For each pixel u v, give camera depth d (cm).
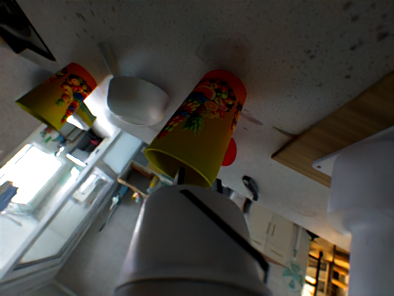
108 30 25.1
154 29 21.3
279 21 14.9
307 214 43.3
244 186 47.9
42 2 26.9
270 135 26.8
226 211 10.7
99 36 27.0
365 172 17.1
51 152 383.2
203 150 16.1
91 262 246.2
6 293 163.2
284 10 14.2
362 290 14.5
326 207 36.2
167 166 22.2
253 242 242.6
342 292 373.3
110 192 281.1
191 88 26.6
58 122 34.5
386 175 15.6
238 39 17.7
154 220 9.7
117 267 247.1
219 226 8.8
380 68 14.3
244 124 27.5
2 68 84.6
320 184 30.8
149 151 19.5
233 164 40.4
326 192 31.9
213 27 17.9
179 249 8.2
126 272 7.8
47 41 35.4
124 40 25.2
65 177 450.0
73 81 35.5
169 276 6.6
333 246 317.0
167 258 7.9
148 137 52.4
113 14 22.4
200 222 9.5
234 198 271.4
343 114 17.7
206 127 17.1
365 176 16.9
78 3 23.7
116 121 54.3
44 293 206.7
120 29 23.9
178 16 18.7
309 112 20.5
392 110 15.4
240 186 49.3
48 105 32.5
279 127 24.6
